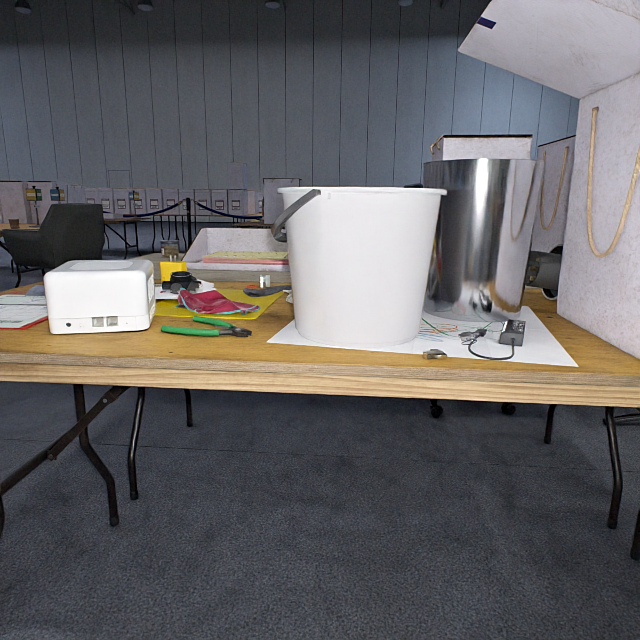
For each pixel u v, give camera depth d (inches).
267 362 28.11
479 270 36.29
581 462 76.10
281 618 47.19
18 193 194.92
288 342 31.76
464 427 87.47
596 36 27.35
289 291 44.97
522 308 42.65
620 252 31.24
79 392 51.50
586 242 35.79
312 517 62.24
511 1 27.09
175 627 46.07
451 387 28.52
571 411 94.65
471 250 36.07
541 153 67.13
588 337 33.73
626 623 47.03
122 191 328.56
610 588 51.28
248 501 65.40
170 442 80.99
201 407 94.69
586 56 30.14
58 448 45.90
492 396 28.43
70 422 87.80
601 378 26.71
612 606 49.00
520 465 75.05
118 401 97.08
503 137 57.47
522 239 36.25
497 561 54.96
